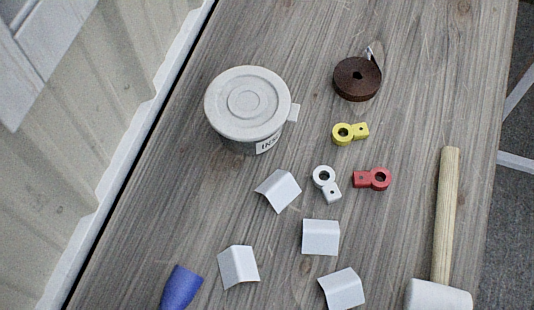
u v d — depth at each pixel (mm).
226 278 865
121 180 870
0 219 611
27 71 547
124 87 831
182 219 928
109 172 847
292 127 1011
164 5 888
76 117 709
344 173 962
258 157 982
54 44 579
